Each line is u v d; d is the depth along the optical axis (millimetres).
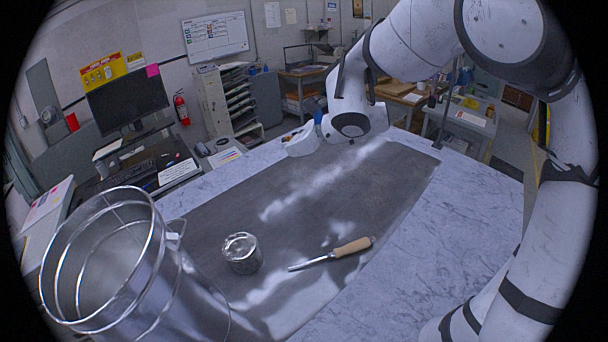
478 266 489
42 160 1252
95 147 1746
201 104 2537
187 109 2681
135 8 1581
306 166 988
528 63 78
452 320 288
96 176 1054
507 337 107
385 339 393
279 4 2766
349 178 897
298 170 968
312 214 755
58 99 1357
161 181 946
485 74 3073
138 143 2125
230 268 595
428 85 2294
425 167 912
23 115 1007
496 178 790
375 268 562
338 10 3505
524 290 121
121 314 176
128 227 401
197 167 1020
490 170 842
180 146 1232
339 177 907
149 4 1670
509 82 108
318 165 987
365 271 559
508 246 507
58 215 667
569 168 87
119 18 1502
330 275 561
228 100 2514
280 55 3252
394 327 414
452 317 296
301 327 445
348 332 424
